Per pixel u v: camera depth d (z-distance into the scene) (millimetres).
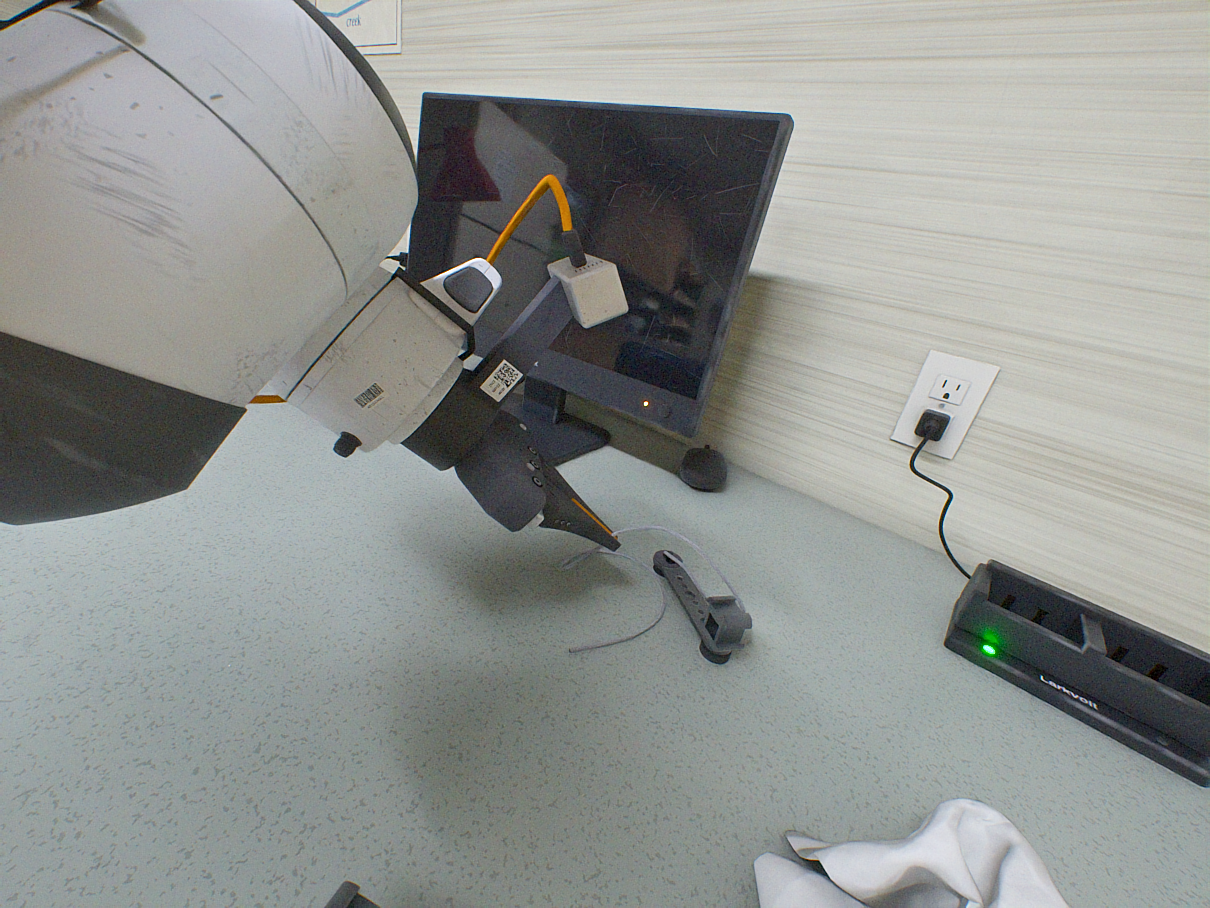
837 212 594
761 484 692
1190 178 430
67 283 109
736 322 698
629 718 310
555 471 348
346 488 486
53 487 117
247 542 390
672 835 253
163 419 129
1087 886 269
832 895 217
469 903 213
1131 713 377
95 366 113
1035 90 473
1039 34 463
